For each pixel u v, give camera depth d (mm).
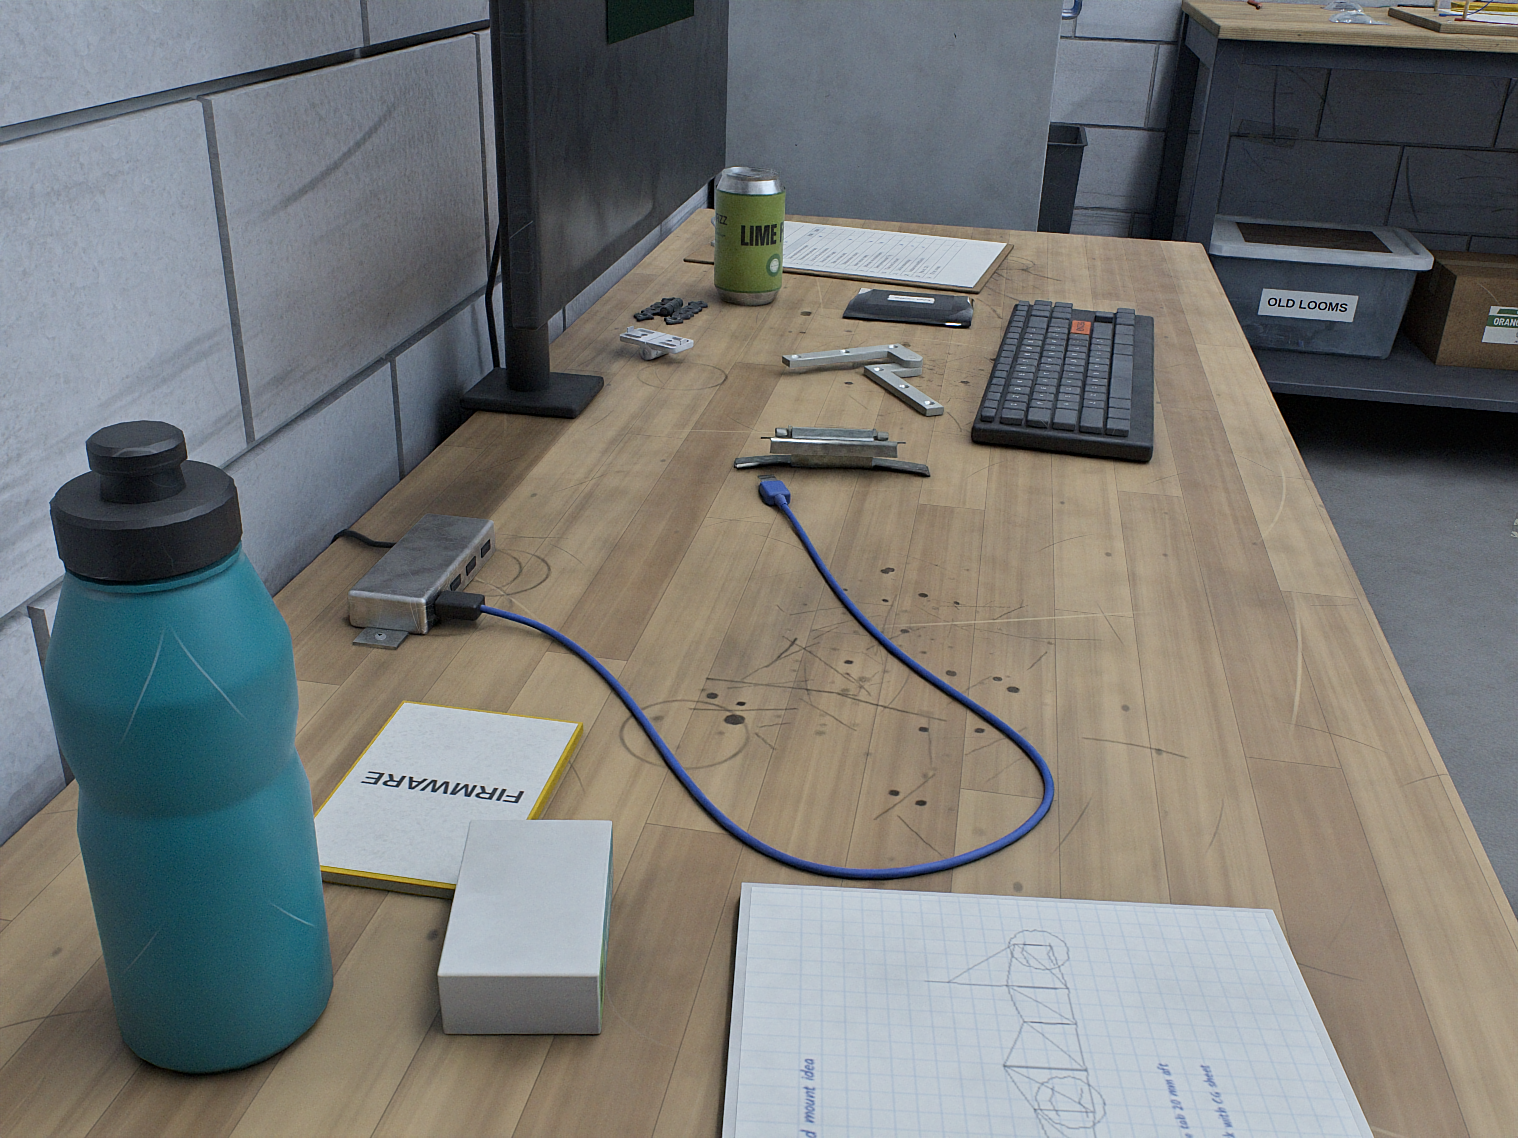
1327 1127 460
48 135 626
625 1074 482
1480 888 588
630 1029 501
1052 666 747
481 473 963
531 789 620
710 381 1157
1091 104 3467
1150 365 1182
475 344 1161
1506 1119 476
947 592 822
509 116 746
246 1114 461
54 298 636
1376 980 536
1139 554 878
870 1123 455
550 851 534
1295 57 2671
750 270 1347
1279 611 813
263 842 446
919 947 532
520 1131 458
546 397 1078
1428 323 3191
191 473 428
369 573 771
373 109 932
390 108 957
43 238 625
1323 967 542
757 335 1280
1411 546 2730
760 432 1053
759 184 1318
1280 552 887
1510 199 3389
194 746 418
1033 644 768
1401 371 3080
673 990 519
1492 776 2012
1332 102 3369
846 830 611
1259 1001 512
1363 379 3020
